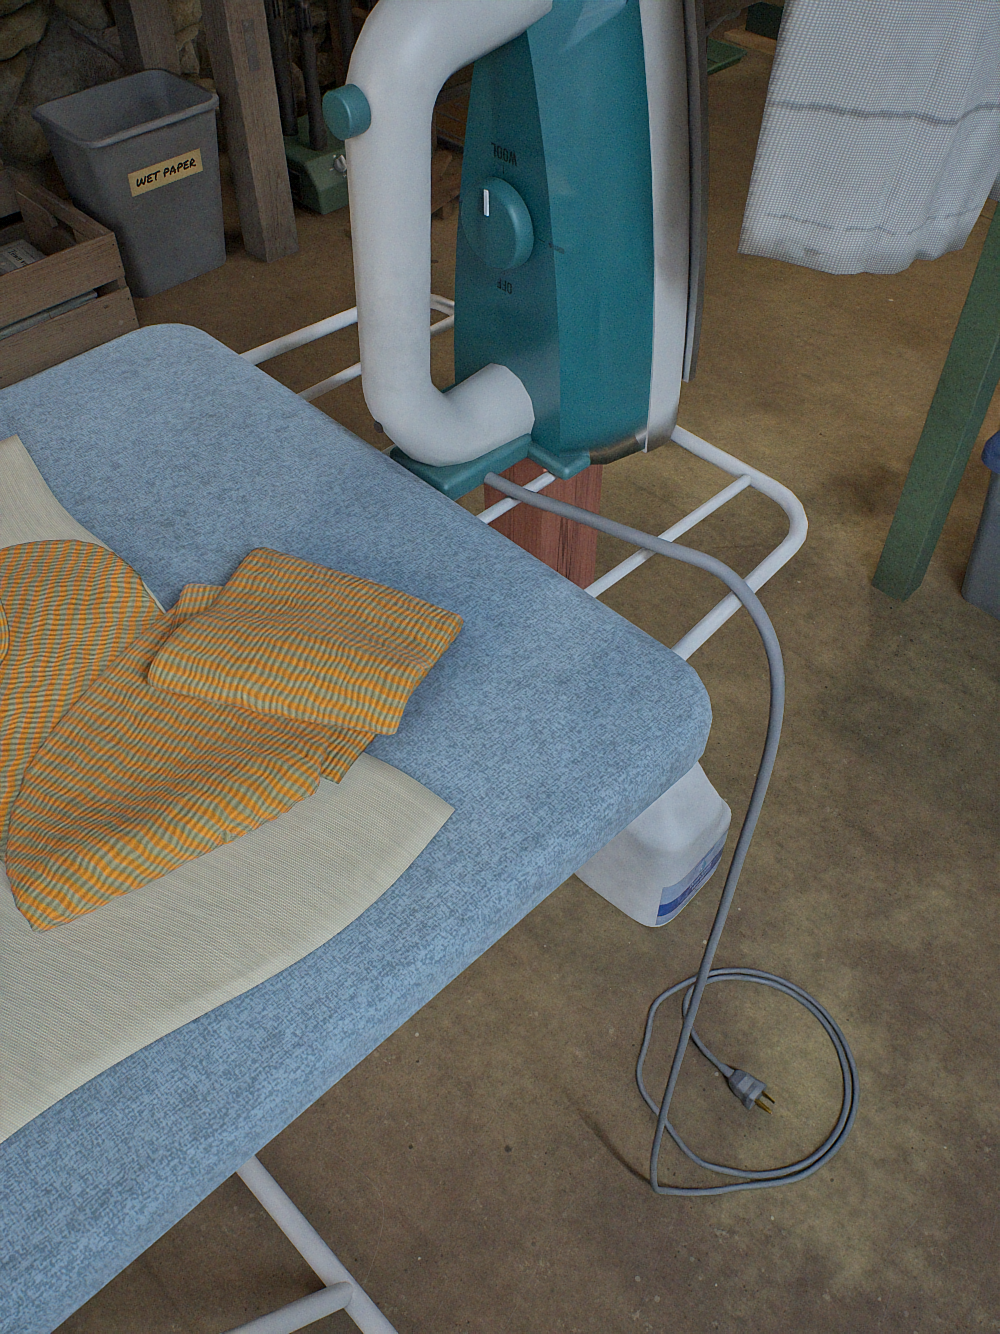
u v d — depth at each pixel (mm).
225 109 2160
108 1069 314
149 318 2216
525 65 405
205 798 356
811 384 2060
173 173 2136
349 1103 1178
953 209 411
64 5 2303
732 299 2261
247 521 471
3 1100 307
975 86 369
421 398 460
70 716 392
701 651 1612
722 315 2220
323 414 525
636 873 1246
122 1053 316
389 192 392
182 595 424
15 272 1952
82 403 528
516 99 417
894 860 1377
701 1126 1162
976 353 1368
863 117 366
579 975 1276
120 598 432
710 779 1460
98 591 433
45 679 407
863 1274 1066
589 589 471
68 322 2077
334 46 2744
